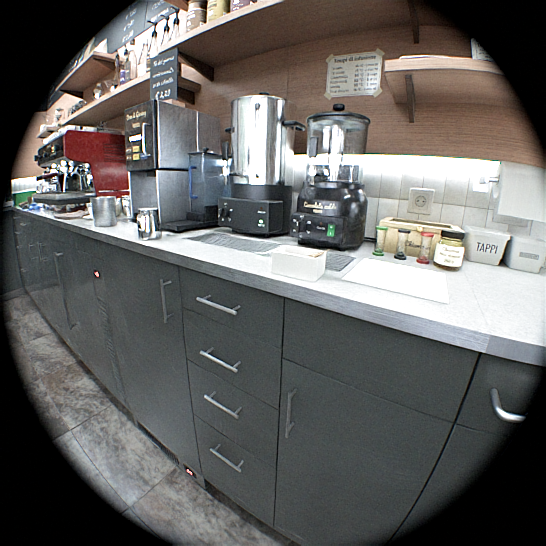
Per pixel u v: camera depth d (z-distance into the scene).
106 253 0.930
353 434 0.504
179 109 0.912
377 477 0.494
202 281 0.651
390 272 0.568
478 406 0.364
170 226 0.905
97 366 1.325
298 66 0.967
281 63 1.000
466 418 0.377
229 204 0.899
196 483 0.986
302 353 0.529
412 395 0.421
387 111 0.842
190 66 1.153
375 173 0.919
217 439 0.789
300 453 0.599
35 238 1.624
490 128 0.690
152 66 0.937
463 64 0.499
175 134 0.921
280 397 0.599
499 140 0.683
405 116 0.816
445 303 0.417
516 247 0.635
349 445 0.515
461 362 0.368
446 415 0.395
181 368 0.802
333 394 0.509
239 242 0.822
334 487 0.566
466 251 0.744
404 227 0.721
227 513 0.880
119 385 1.182
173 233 0.904
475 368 0.363
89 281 1.097
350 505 0.552
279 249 0.551
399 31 0.753
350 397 0.489
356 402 0.484
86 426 1.162
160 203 0.922
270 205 0.820
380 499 0.502
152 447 1.124
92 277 1.065
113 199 1.007
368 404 0.471
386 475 0.481
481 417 0.363
